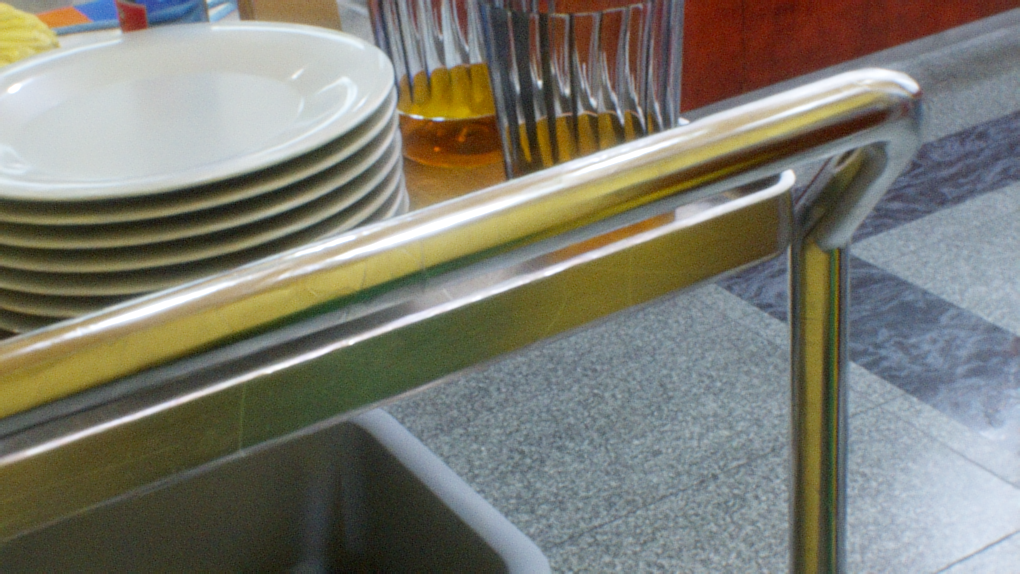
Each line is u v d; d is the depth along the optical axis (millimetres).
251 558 961
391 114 591
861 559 1849
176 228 538
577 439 2122
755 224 601
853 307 2372
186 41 667
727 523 1931
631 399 2199
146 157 575
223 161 545
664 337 2342
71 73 650
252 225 560
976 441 2039
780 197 604
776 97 530
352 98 588
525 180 488
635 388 2223
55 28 906
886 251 2521
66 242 535
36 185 539
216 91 631
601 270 571
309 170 549
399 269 462
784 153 522
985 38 3326
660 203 504
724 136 512
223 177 530
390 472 921
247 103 616
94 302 555
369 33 868
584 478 2041
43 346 422
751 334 2328
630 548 1904
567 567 1883
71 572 906
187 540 937
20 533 492
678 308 2416
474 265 475
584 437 2125
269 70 643
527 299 559
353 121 562
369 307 463
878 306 2368
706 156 507
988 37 3330
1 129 607
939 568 1822
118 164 572
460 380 2284
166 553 932
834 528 690
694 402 2178
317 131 560
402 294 466
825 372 654
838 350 652
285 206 547
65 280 552
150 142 588
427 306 584
